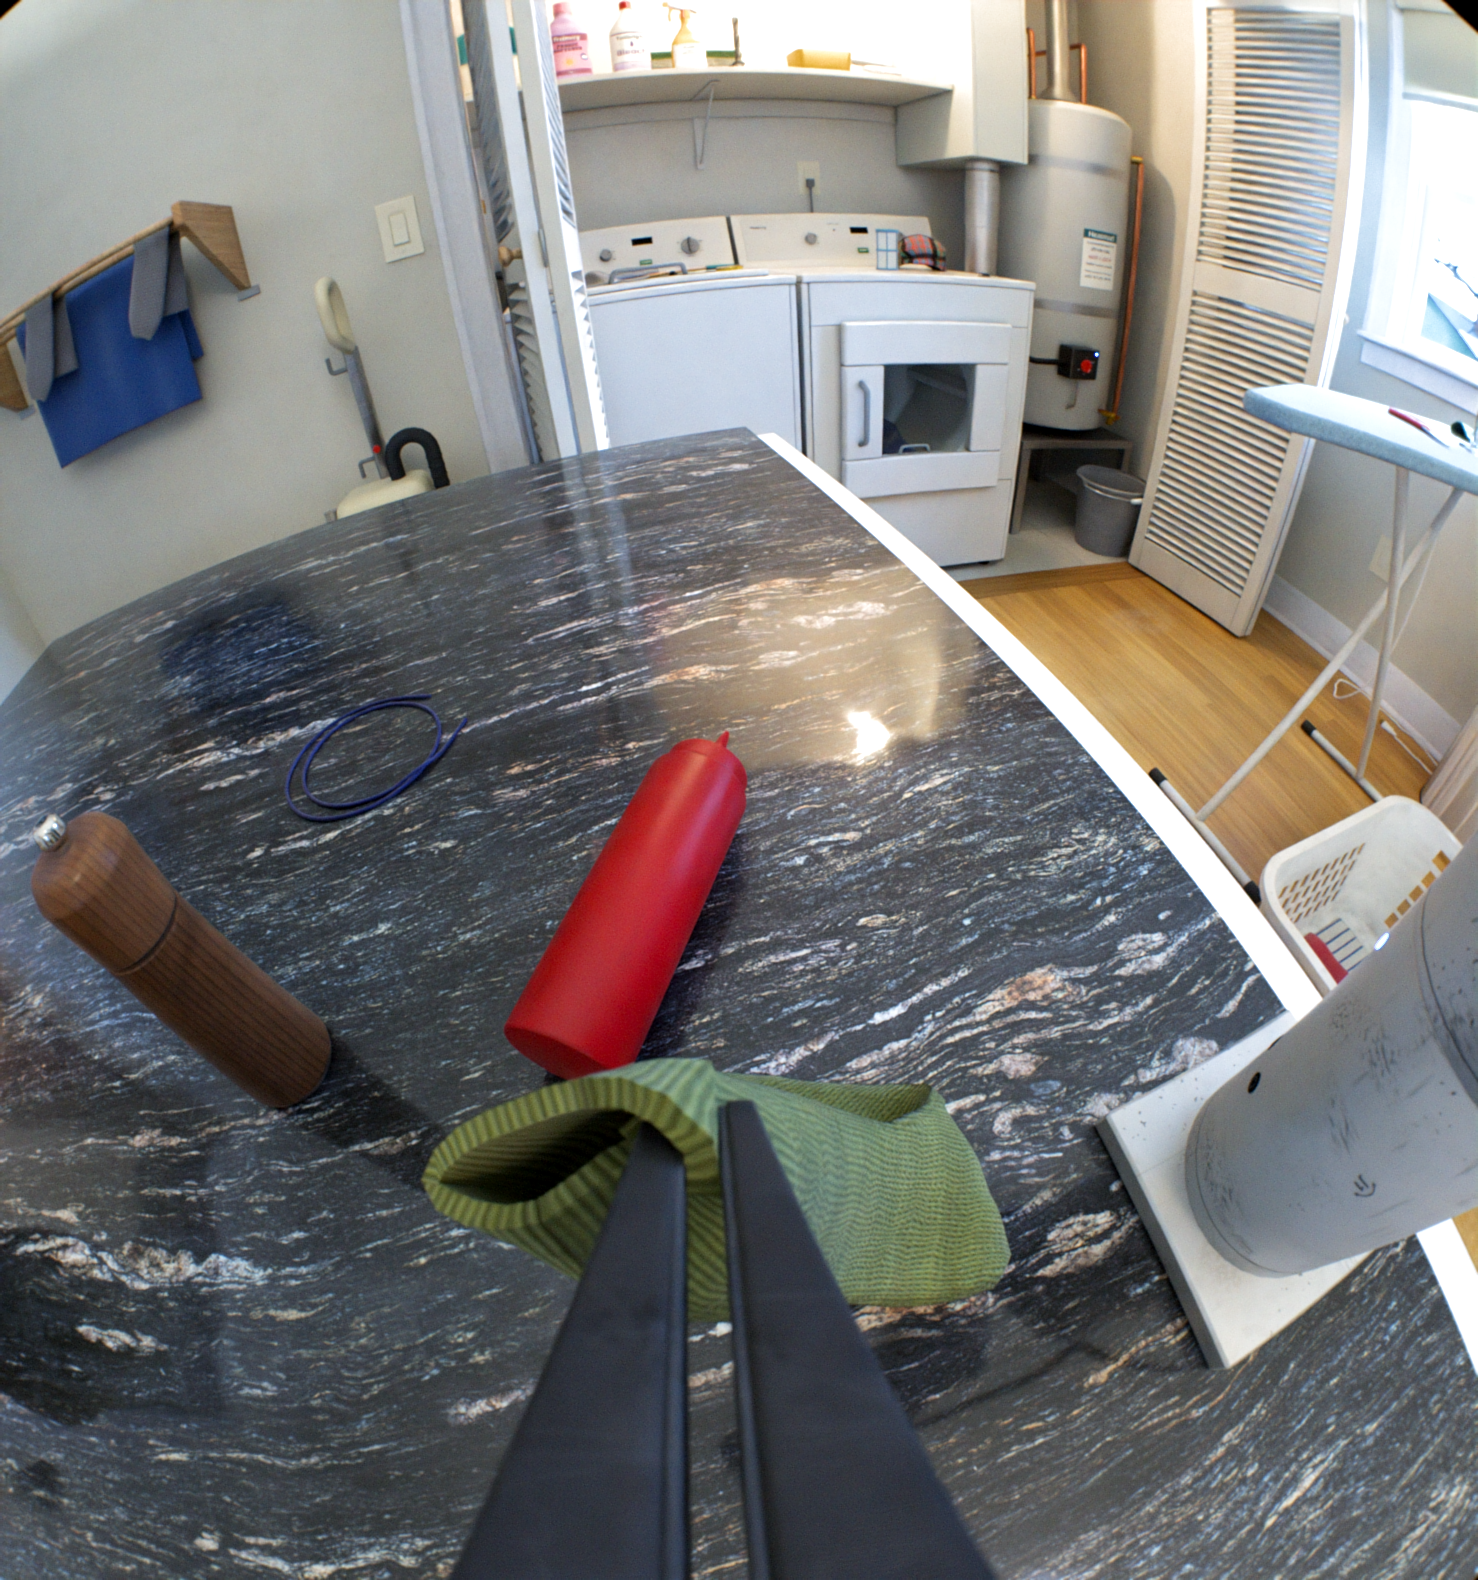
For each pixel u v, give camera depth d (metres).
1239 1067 0.232
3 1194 0.208
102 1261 0.198
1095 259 1.523
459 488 0.878
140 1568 0.090
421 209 0.887
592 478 0.828
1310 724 1.381
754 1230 0.061
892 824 0.369
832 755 0.411
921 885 0.338
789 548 0.620
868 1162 0.179
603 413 1.329
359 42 0.593
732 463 0.821
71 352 0.708
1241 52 0.681
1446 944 0.102
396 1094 0.275
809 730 0.429
